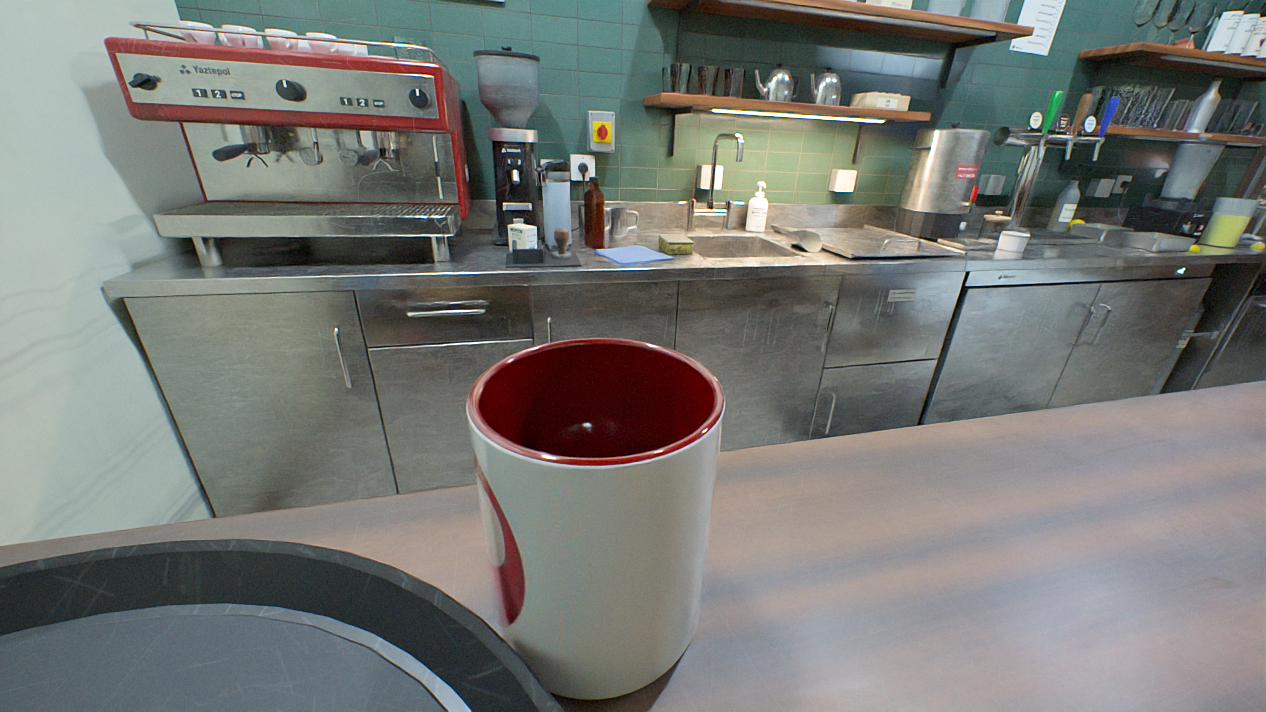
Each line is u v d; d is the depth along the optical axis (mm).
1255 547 232
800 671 168
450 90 1250
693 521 143
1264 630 191
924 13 1595
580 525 125
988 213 2276
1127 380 2110
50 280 904
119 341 1048
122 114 1097
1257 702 165
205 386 1158
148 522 1093
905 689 164
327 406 1254
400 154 1296
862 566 211
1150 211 2078
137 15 1162
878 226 2146
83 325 965
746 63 1738
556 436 199
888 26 1694
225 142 1189
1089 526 240
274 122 1077
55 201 925
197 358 1129
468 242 1501
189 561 177
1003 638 182
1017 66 2022
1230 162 2578
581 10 1543
